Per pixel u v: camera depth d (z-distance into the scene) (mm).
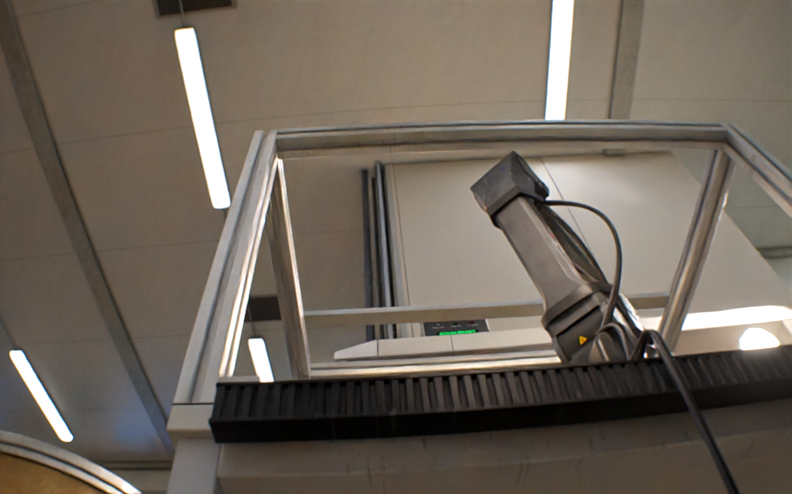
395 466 489
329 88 4697
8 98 4561
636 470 506
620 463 497
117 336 6186
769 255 5743
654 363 511
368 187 4983
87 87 4566
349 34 4432
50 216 5300
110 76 4525
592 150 5086
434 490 506
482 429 497
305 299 6013
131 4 4184
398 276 3890
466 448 501
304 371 1315
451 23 4397
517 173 807
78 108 4672
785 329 1604
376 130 987
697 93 4743
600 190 4604
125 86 4588
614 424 510
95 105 4668
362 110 4823
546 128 982
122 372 6595
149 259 5650
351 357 1637
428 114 4860
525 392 495
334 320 1280
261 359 6354
